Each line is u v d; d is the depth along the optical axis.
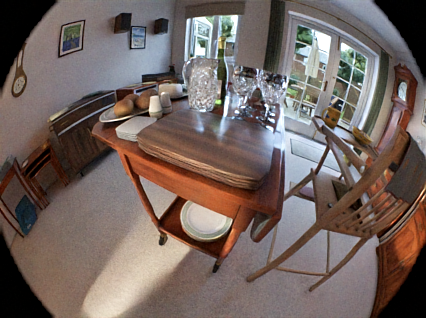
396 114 0.640
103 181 1.077
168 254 0.713
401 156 0.097
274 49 1.474
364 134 0.476
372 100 1.087
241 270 0.668
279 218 0.206
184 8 1.450
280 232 0.873
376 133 1.285
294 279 0.583
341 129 0.574
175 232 0.642
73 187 0.933
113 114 0.444
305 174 1.395
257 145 0.279
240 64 1.869
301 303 0.429
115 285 0.458
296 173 1.398
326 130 0.437
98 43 0.857
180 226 0.672
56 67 0.514
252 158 0.243
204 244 0.609
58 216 0.642
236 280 0.616
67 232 0.585
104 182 1.070
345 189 0.469
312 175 0.547
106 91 1.077
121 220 0.830
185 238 0.623
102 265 0.529
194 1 1.317
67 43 0.457
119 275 0.522
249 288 0.572
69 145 0.809
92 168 1.181
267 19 1.239
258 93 1.952
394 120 0.709
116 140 0.311
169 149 0.244
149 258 0.667
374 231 0.247
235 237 0.344
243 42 1.626
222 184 0.231
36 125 0.537
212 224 0.659
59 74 0.603
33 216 0.416
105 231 0.727
